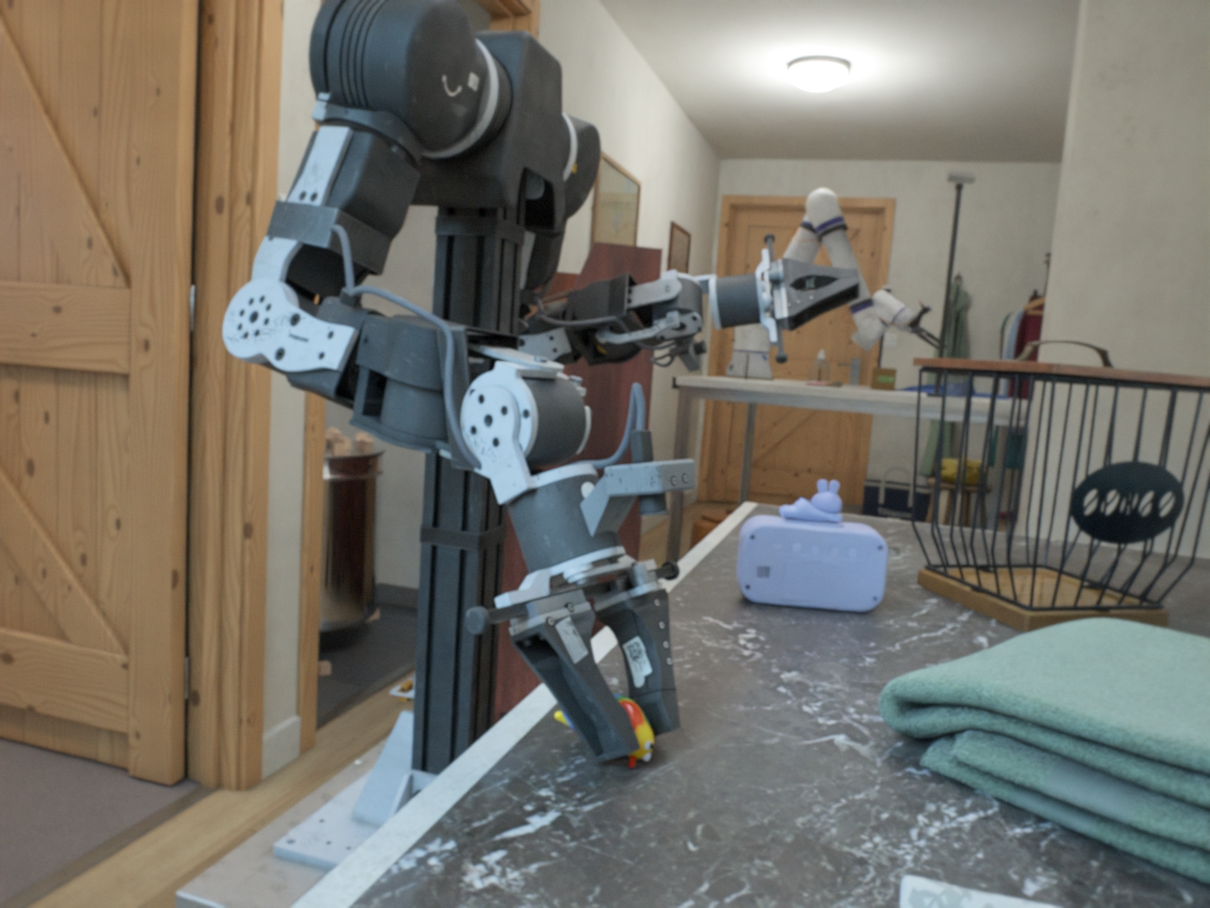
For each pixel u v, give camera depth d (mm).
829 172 5630
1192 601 951
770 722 546
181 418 1732
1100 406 2371
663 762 481
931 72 3854
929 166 5448
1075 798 429
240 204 1679
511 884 360
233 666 1785
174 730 1798
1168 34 2242
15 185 1790
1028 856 409
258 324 587
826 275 933
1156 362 2321
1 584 1902
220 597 1776
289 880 784
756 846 402
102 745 1868
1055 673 495
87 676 1834
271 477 1825
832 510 810
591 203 3517
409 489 3151
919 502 5418
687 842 402
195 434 1761
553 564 477
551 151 808
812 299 920
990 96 4111
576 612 467
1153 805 412
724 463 6090
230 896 754
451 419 501
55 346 1775
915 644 727
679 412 3161
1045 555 976
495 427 491
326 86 627
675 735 517
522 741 494
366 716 2233
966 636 760
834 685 618
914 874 388
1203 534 2323
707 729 528
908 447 5639
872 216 5651
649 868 379
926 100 4250
